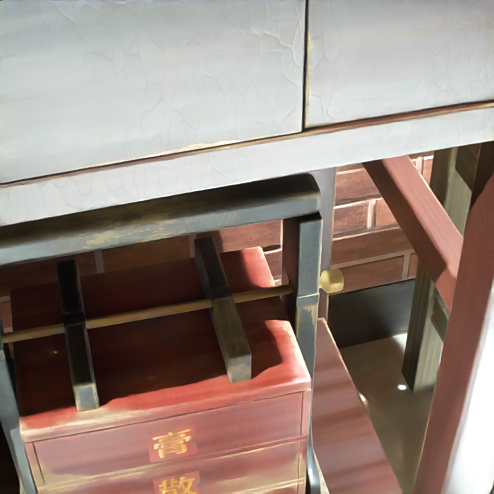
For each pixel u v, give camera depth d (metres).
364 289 1.128
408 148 0.425
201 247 0.727
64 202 0.393
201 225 0.626
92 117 0.371
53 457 0.649
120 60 0.358
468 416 0.567
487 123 0.428
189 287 0.733
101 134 0.377
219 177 0.407
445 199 0.924
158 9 0.348
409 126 0.417
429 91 0.411
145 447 0.665
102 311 0.714
